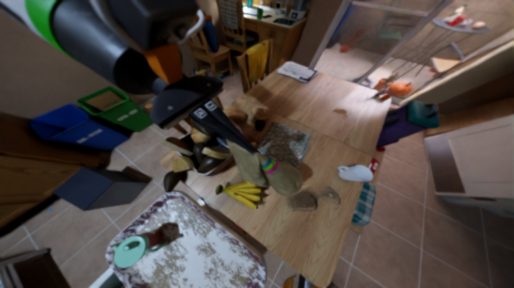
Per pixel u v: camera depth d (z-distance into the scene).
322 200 0.502
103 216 1.058
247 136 0.653
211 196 0.502
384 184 1.243
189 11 0.077
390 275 0.908
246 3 1.808
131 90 0.152
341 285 0.877
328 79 0.928
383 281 0.891
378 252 0.973
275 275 0.897
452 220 1.095
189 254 0.393
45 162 0.872
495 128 1.060
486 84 1.271
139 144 1.418
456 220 1.095
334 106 0.782
